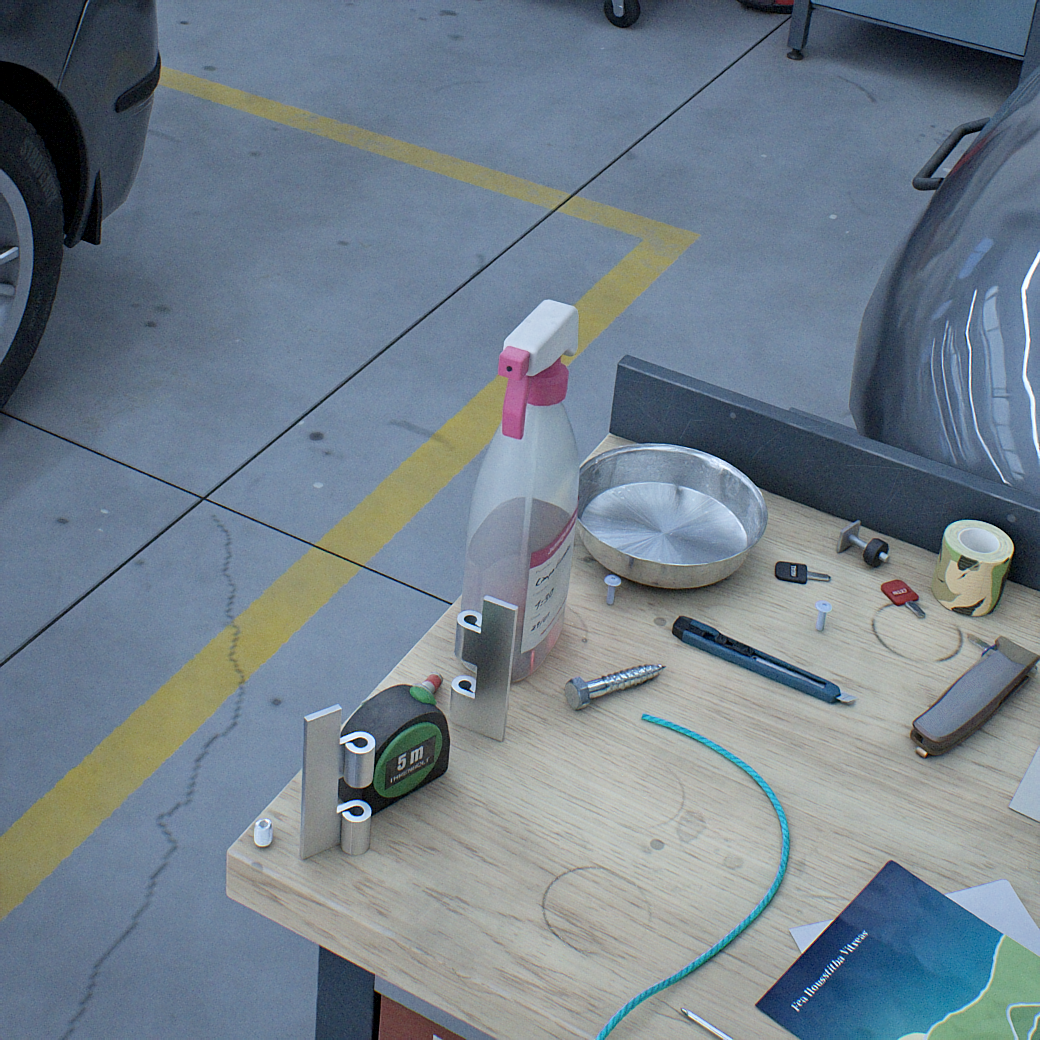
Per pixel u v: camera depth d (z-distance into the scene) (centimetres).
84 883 217.5
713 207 387.7
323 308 338.9
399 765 111.0
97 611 260.3
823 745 120.6
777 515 142.6
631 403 148.5
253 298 340.2
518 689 123.1
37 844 222.2
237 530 278.9
